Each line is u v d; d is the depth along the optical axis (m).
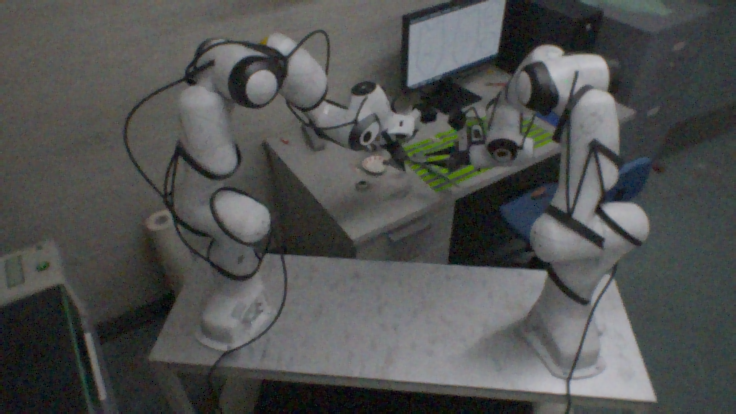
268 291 1.433
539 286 1.430
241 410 1.740
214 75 1.005
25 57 1.486
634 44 2.184
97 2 1.508
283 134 2.086
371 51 2.135
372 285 1.443
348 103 2.220
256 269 1.274
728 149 3.226
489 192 2.945
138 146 1.815
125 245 2.006
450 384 1.210
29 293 1.108
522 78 1.078
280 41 1.058
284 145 2.025
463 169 1.883
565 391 1.191
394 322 1.346
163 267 2.038
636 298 2.348
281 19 1.844
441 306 1.383
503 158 1.491
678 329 2.217
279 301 1.405
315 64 1.132
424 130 2.091
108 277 2.044
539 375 1.223
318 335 1.319
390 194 1.782
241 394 1.785
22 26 1.442
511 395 1.216
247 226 1.105
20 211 1.718
